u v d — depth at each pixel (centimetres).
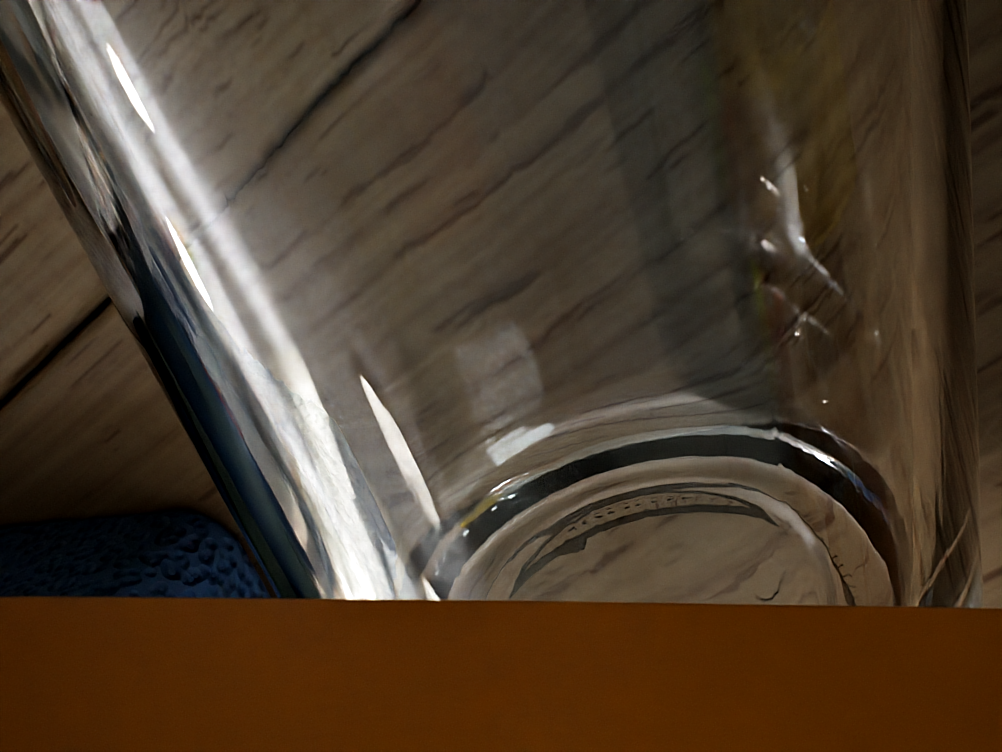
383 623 8.5
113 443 33.6
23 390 34.1
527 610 8.7
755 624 8.6
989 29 23.5
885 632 8.5
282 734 7.6
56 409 33.8
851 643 8.4
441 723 7.7
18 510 35.5
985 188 24.5
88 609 8.7
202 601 8.8
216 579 32.8
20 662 8.2
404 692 7.9
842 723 7.7
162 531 33.0
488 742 7.5
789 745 7.6
